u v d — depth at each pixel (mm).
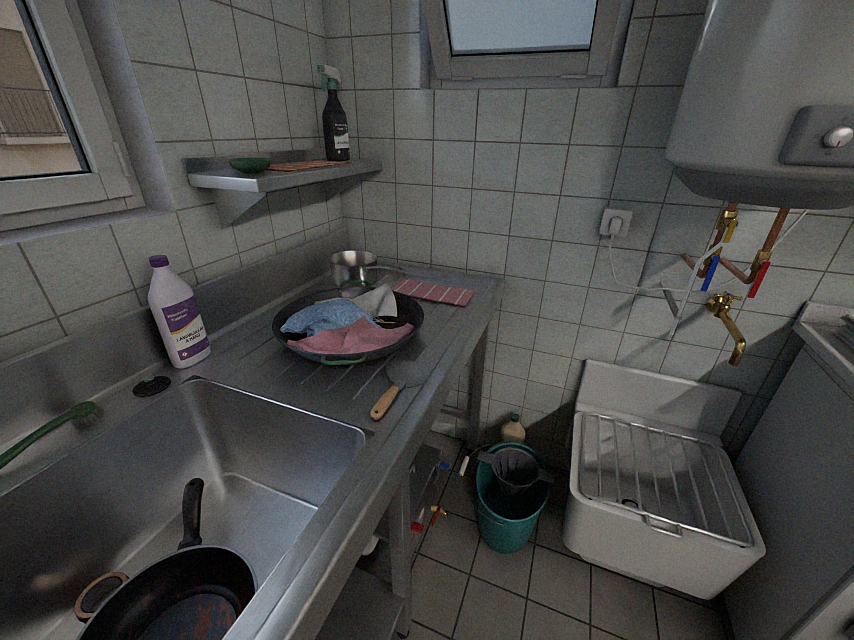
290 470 887
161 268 809
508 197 1270
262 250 1175
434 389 803
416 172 1349
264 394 821
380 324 1103
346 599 1002
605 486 1422
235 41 959
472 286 1396
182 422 865
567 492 1200
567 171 1170
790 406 1100
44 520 648
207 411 903
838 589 822
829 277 1047
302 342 933
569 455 1391
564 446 1645
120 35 738
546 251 1303
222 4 909
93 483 711
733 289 1145
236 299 1084
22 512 618
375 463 625
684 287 1193
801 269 1062
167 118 842
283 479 915
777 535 1045
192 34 858
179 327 857
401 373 882
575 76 1102
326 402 801
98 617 636
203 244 983
